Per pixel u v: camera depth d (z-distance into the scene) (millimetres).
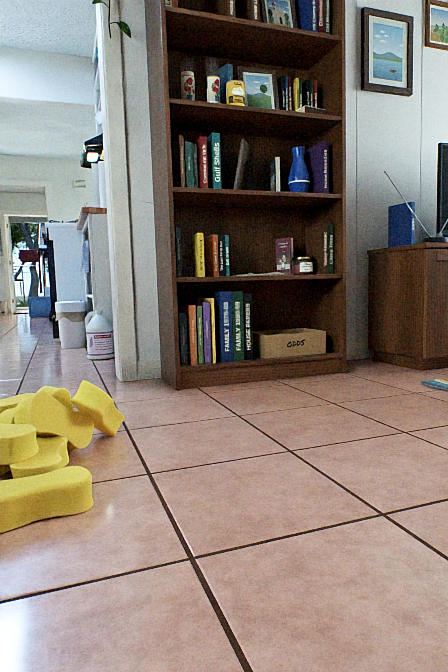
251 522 786
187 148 1821
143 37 1961
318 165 2035
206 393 1766
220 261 1922
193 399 1670
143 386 1922
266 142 2155
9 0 3280
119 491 923
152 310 2074
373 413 1421
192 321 1859
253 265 2186
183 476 988
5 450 919
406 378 1922
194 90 1865
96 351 2693
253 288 2196
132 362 2048
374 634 527
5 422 1074
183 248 2066
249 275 1949
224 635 533
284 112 1875
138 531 768
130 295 2020
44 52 3986
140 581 636
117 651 514
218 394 1736
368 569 647
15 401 1220
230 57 2045
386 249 2195
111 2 1893
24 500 795
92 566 674
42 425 1057
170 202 1748
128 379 2048
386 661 489
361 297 2439
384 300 2247
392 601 581
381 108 2381
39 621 565
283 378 1990
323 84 2077
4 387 1987
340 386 1810
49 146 6579
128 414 1494
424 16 2420
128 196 1997
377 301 2297
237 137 2106
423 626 537
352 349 2434
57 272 3493
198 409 1530
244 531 758
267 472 995
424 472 970
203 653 507
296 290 2274
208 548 712
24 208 9611
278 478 963
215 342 1980
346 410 1464
